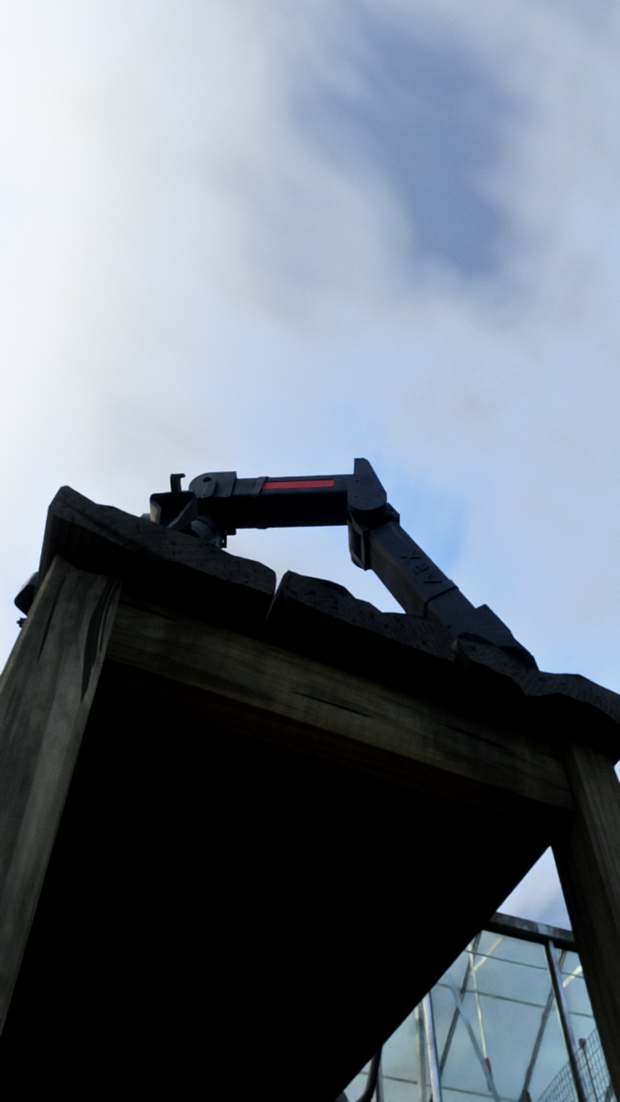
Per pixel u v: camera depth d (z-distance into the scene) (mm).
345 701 534
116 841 684
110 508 526
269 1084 972
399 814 664
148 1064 940
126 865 704
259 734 517
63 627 462
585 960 507
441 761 537
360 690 549
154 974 814
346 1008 856
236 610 538
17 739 394
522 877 717
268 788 645
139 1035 896
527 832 679
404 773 539
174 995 840
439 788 548
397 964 803
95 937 774
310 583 560
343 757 530
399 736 533
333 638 553
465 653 573
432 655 562
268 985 837
